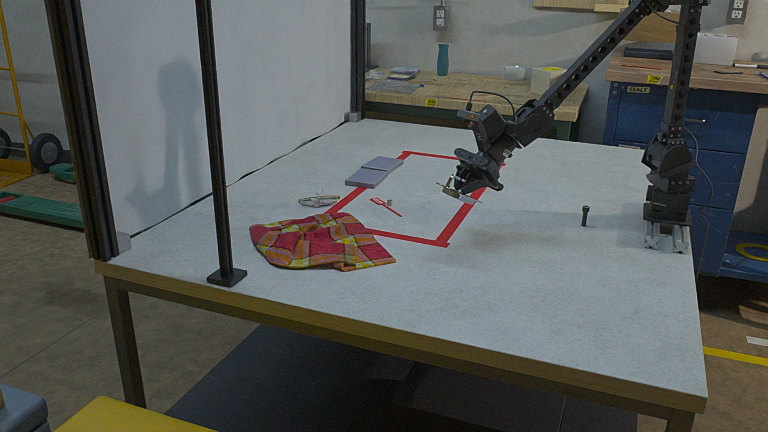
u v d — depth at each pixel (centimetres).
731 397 208.3
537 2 280.8
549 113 141.6
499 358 109.5
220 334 238.2
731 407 203.6
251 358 185.9
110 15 133.8
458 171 146.2
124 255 140.5
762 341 238.9
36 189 376.7
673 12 224.9
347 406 167.0
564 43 284.5
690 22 142.9
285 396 170.3
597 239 152.6
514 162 207.8
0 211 336.1
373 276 133.5
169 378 213.1
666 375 103.3
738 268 246.7
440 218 163.1
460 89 268.0
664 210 155.1
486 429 145.6
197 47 162.4
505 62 296.7
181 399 168.3
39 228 324.5
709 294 272.3
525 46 291.0
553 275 135.1
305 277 132.5
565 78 141.1
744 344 237.2
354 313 119.7
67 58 122.5
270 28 192.5
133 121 144.6
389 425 160.6
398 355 118.5
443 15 294.6
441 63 293.6
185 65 159.5
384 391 173.0
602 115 289.5
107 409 120.2
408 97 253.9
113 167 142.1
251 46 183.4
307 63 218.1
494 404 152.7
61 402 200.6
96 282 273.2
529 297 126.3
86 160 128.8
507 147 143.6
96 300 258.9
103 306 255.1
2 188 377.3
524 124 141.0
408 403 152.5
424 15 302.5
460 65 304.8
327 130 238.1
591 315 120.3
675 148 147.9
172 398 203.6
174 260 138.7
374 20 312.1
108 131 139.0
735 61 256.6
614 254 145.1
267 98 197.0
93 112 127.5
